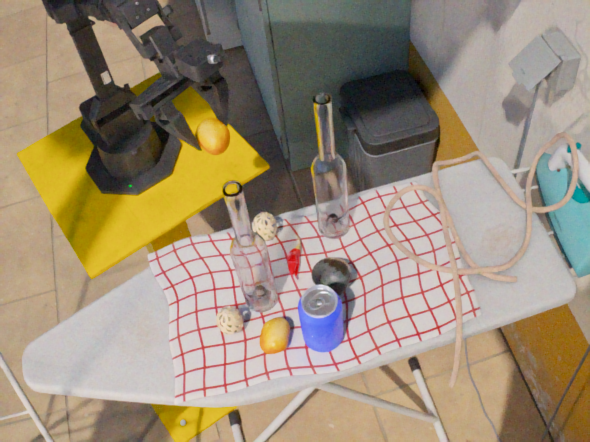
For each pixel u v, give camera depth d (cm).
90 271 128.9
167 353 110.7
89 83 288.6
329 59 209.9
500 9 144.2
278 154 252.2
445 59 186.9
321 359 107.5
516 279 111.7
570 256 113.8
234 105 270.4
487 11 151.0
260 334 111.3
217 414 192.6
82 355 111.8
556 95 131.2
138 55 296.7
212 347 110.6
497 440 180.7
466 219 121.1
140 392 106.9
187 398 105.4
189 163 143.2
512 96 151.7
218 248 122.3
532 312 109.6
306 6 191.9
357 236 121.1
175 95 90.4
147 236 132.7
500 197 123.3
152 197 138.6
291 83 213.5
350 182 241.0
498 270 112.4
